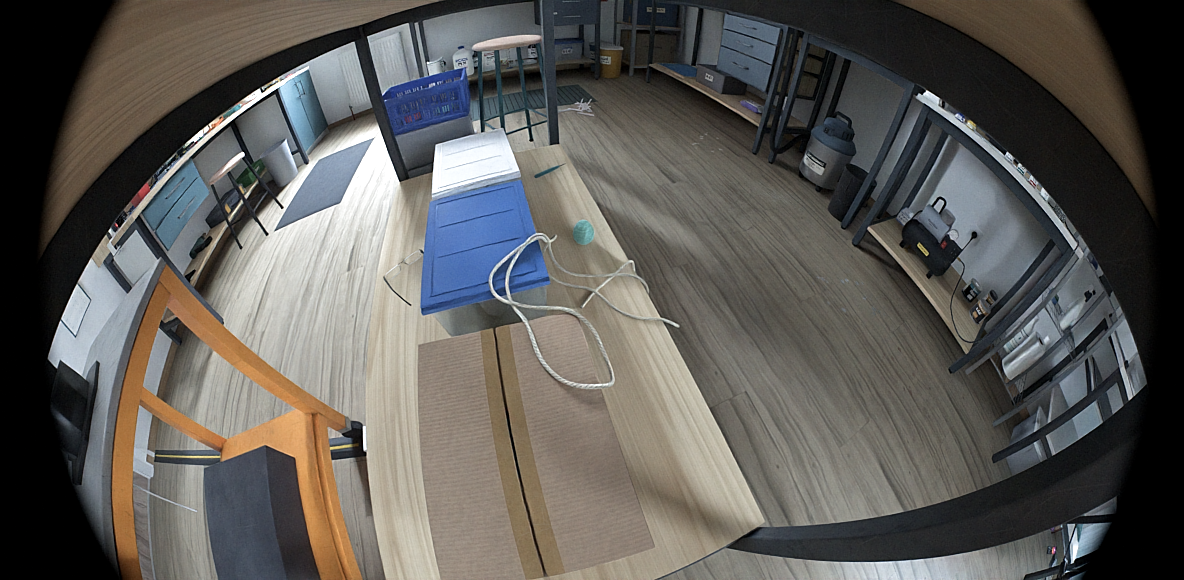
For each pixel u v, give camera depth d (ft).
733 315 3.241
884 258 3.950
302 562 0.867
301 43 1.132
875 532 0.572
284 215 4.529
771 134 4.792
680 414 1.880
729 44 5.020
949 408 2.251
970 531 0.236
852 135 4.076
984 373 2.434
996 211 2.268
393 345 2.120
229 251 3.913
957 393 2.350
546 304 2.412
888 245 3.463
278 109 4.707
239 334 2.727
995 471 1.457
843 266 3.779
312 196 4.885
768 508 1.986
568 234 2.919
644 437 1.789
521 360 1.543
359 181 5.100
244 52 0.414
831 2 0.434
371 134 6.773
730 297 3.396
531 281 1.936
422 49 7.489
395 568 1.130
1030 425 1.290
